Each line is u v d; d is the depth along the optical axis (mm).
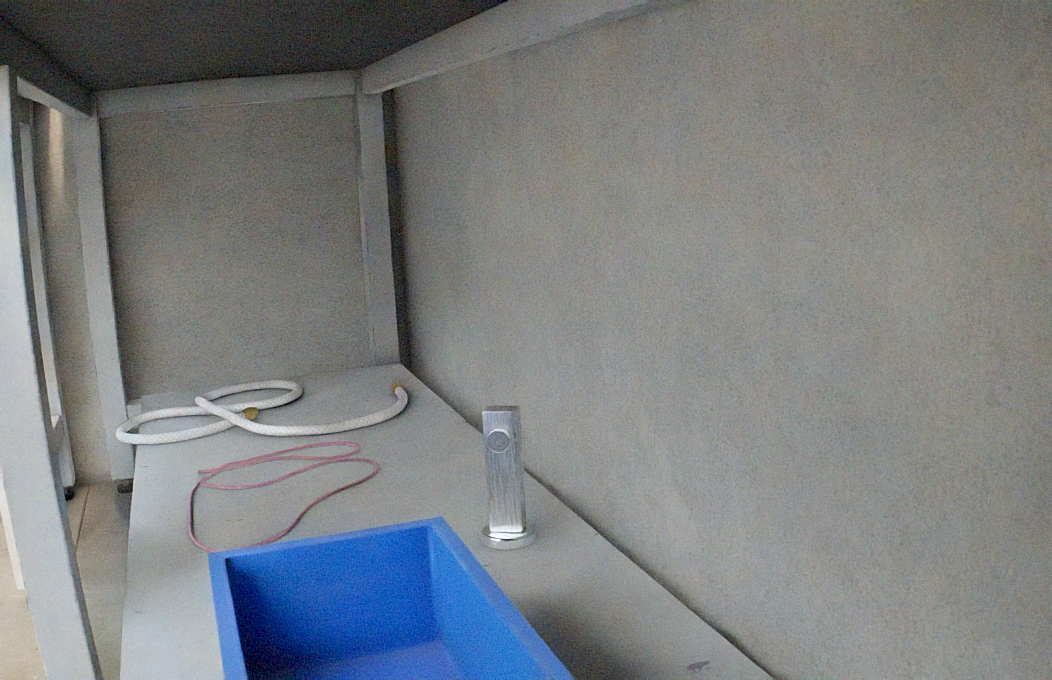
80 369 1851
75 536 1623
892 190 632
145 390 1905
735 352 854
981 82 537
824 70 681
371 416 1550
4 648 1214
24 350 800
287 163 1924
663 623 873
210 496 1255
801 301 750
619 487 1127
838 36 659
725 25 797
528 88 1249
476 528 1119
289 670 794
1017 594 554
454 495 1228
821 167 703
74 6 795
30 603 837
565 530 1101
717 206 852
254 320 1958
